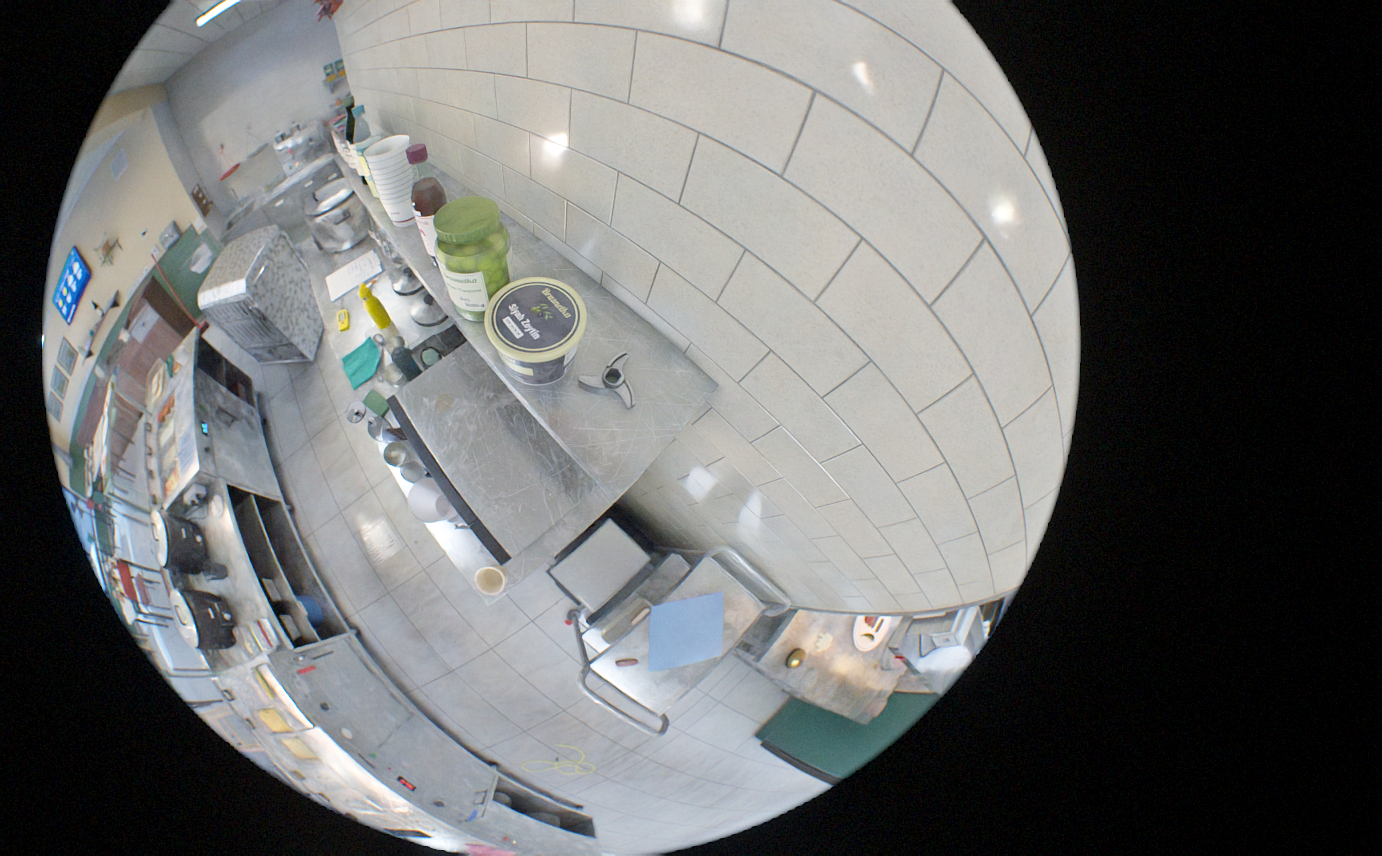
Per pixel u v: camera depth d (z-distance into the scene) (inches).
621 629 36.72
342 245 56.79
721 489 26.05
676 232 15.29
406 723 25.22
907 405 8.44
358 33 26.52
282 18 39.19
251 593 25.06
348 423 73.85
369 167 21.60
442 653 45.11
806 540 18.71
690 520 36.60
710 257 14.52
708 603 29.24
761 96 7.72
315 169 88.62
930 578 6.73
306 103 78.29
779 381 14.91
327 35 60.95
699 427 23.69
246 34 31.99
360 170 30.27
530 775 23.47
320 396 77.37
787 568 23.09
